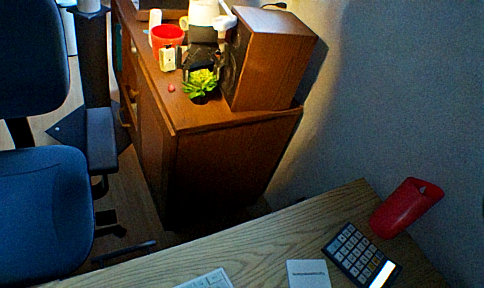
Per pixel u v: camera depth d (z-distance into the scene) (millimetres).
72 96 1729
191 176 930
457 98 534
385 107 698
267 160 1084
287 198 1160
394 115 679
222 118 802
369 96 734
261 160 1063
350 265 547
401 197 558
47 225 721
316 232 604
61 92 782
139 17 1052
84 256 724
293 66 768
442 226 610
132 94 1018
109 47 2196
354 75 762
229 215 1416
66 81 765
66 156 886
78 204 782
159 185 1049
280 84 803
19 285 648
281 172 1162
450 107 551
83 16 1055
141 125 1126
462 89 521
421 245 666
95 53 1205
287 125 969
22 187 775
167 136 790
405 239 639
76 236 722
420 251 623
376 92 712
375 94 716
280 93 830
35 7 604
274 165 1140
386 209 599
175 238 1270
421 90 602
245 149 959
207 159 902
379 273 546
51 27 649
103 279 444
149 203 1360
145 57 929
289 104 880
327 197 678
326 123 895
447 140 570
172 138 761
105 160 694
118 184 1388
